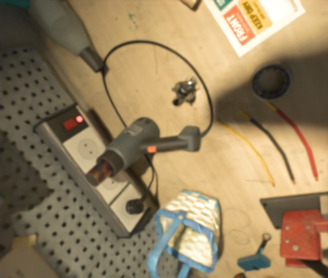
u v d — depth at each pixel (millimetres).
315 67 337
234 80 403
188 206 529
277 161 442
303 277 566
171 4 389
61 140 475
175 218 490
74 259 495
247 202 530
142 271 581
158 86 486
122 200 540
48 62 587
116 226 530
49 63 588
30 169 459
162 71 463
